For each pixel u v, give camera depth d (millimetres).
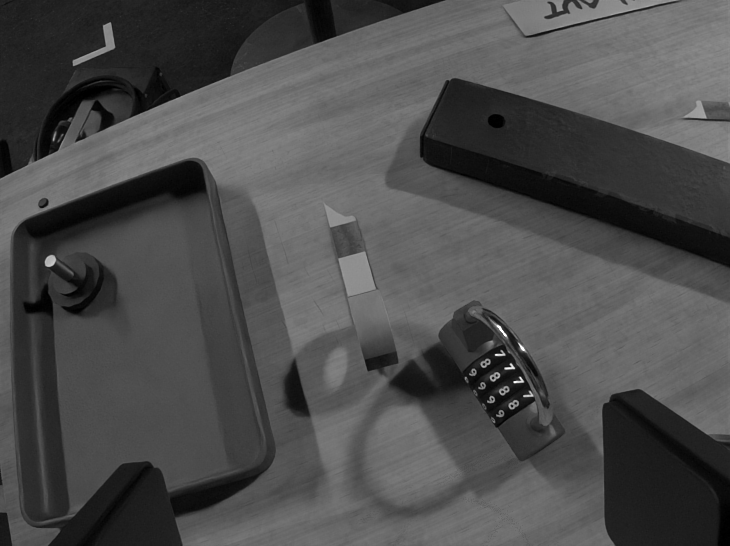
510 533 225
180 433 256
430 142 289
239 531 238
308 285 286
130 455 254
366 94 337
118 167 336
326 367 266
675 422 78
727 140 297
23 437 248
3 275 312
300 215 304
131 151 340
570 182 268
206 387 264
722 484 62
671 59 327
